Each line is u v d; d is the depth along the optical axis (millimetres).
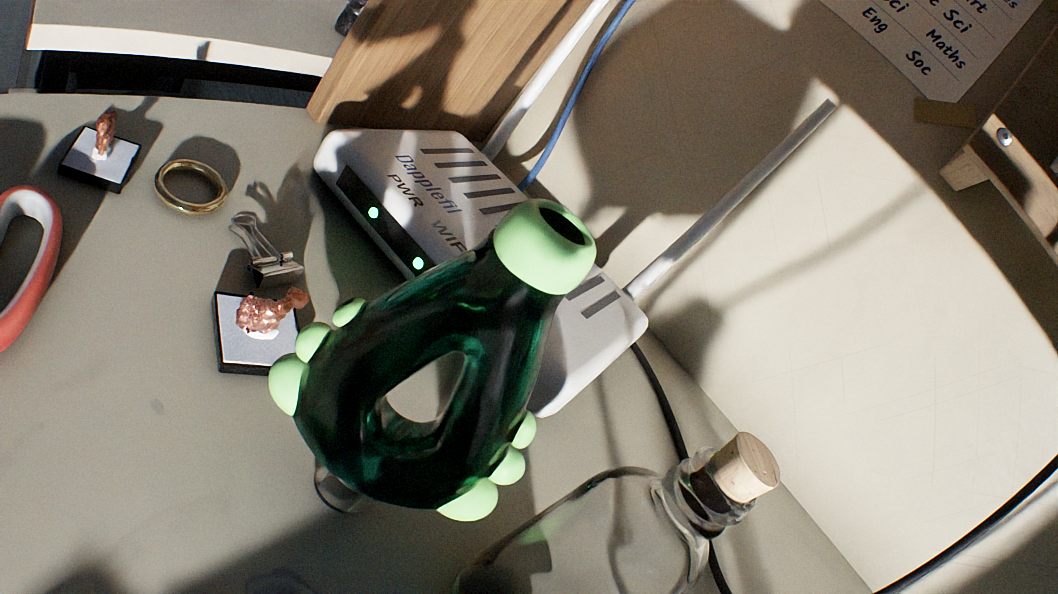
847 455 310
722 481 110
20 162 143
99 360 129
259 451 150
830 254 309
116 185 170
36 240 134
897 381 291
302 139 285
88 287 141
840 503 313
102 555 93
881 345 295
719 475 111
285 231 227
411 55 312
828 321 313
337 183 253
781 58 310
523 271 104
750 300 338
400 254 244
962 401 267
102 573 89
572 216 114
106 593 86
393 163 263
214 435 143
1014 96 152
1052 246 151
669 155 357
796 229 319
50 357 116
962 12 240
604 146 380
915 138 272
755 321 338
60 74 230
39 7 197
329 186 258
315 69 383
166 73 298
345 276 232
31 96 164
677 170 355
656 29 350
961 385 268
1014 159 157
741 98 327
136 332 146
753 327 339
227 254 196
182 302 167
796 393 326
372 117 333
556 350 234
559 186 402
